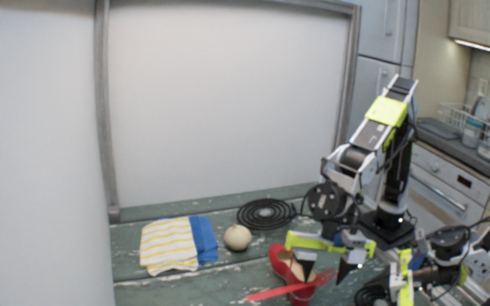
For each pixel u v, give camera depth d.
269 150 1.164
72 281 0.292
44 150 0.260
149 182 1.029
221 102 1.025
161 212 1.023
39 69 0.241
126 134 0.939
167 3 0.835
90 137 0.669
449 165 1.316
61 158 0.338
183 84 0.953
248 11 0.939
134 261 0.791
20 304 0.135
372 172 0.585
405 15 1.362
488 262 0.445
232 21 0.933
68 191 0.362
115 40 0.818
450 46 1.507
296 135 1.185
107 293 0.557
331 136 1.253
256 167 1.170
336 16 1.059
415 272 0.525
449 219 1.328
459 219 1.269
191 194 1.108
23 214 0.180
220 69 0.981
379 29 1.478
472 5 1.255
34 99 0.228
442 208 1.371
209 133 1.049
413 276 0.523
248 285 0.757
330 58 1.117
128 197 1.018
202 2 0.874
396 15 1.347
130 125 0.934
